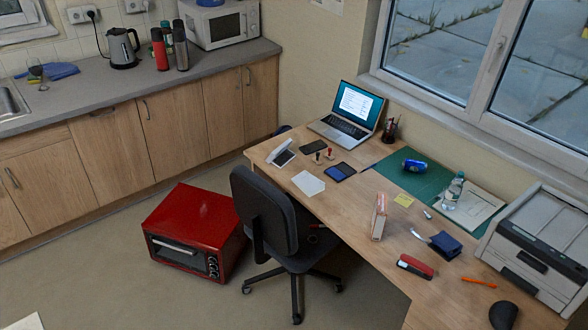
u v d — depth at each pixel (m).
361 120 2.430
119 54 2.556
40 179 2.349
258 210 1.843
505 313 1.466
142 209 2.913
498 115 1.971
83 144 2.406
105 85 2.443
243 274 2.510
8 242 2.425
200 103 2.794
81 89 2.397
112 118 2.438
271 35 3.007
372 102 2.359
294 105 3.127
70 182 2.478
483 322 1.503
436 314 1.522
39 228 2.506
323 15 2.505
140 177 2.792
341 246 2.701
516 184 1.942
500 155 1.925
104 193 2.673
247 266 2.557
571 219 1.642
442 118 2.130
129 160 2.665
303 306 2.353
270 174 2.120
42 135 2.229
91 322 2.245
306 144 2.307
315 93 2.867
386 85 2.395
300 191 2.020
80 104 2.270
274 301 2.372
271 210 1.740
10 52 2.432
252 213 1.915
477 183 2.109
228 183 3.151
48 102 2.276
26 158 2.238
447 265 1.696
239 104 3.027
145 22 2.847
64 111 2.210
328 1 2.425
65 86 2.419
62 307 2.310
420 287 1.610
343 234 1.811
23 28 2.482
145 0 2.708
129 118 2.509
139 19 2.811
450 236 1.750
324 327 2.257
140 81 2.493
